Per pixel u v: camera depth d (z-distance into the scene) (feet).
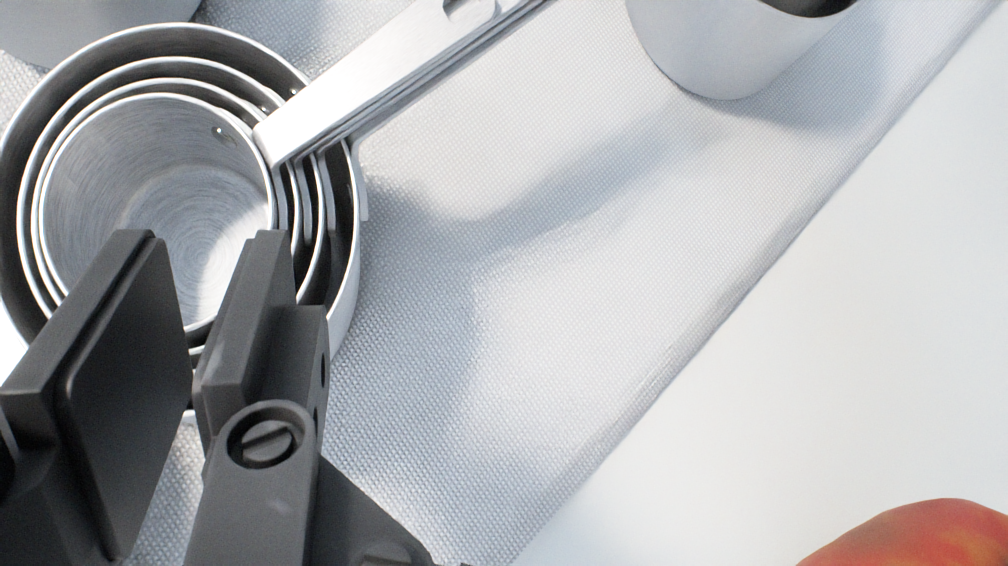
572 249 0.714
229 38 0.493
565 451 0.667
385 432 0.625
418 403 0.639
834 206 0.826
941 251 0.858
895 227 0.846
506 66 0.738
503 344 0.673
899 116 0.885
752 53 0.696
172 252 0.542
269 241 0.341
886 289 0.822
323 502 0.243
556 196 0.722
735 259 0.765
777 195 0.799
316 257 0.471
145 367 0.322
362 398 0.626
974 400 0.824
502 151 0.716
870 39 0.892
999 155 0.920
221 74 0.488
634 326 0.715
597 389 0.689
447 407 0.645
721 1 0.652
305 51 0.679
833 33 0.877
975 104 0.928
